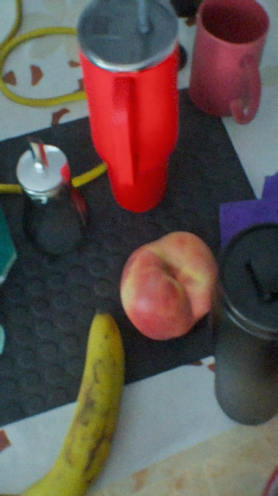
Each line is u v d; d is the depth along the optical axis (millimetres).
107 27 502
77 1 834
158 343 584
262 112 721
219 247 631
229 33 715
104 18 503
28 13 827
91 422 514
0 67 770
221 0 679
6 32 812
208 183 671
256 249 417
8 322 603
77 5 830
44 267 631
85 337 591
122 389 542
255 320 386
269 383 443
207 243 634
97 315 577
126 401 563
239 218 631
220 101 694
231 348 424
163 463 534
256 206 638
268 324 388
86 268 628
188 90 726
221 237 623
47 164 558
